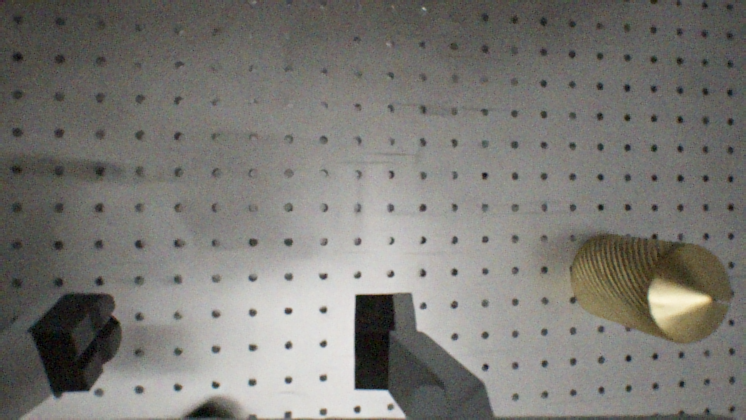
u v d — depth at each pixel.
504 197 0.377
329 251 0.352
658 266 0.307
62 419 0.319
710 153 0.412
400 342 0.101
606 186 0.393
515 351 0.378
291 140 0.359
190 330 0.334
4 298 0.313
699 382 0.408
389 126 0.361
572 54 0.393
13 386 0.101
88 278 0.322
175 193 0.333
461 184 0.371
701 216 0.409
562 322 0.385
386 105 0.360
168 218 0.332
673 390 0.403
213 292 0.337
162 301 0.331
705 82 0.411
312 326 0.349
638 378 0.397
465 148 0.371
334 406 0.351
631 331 0.396
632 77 0.398
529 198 0.381
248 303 0.341
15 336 0.101
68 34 0.321
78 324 0.106
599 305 0.359
